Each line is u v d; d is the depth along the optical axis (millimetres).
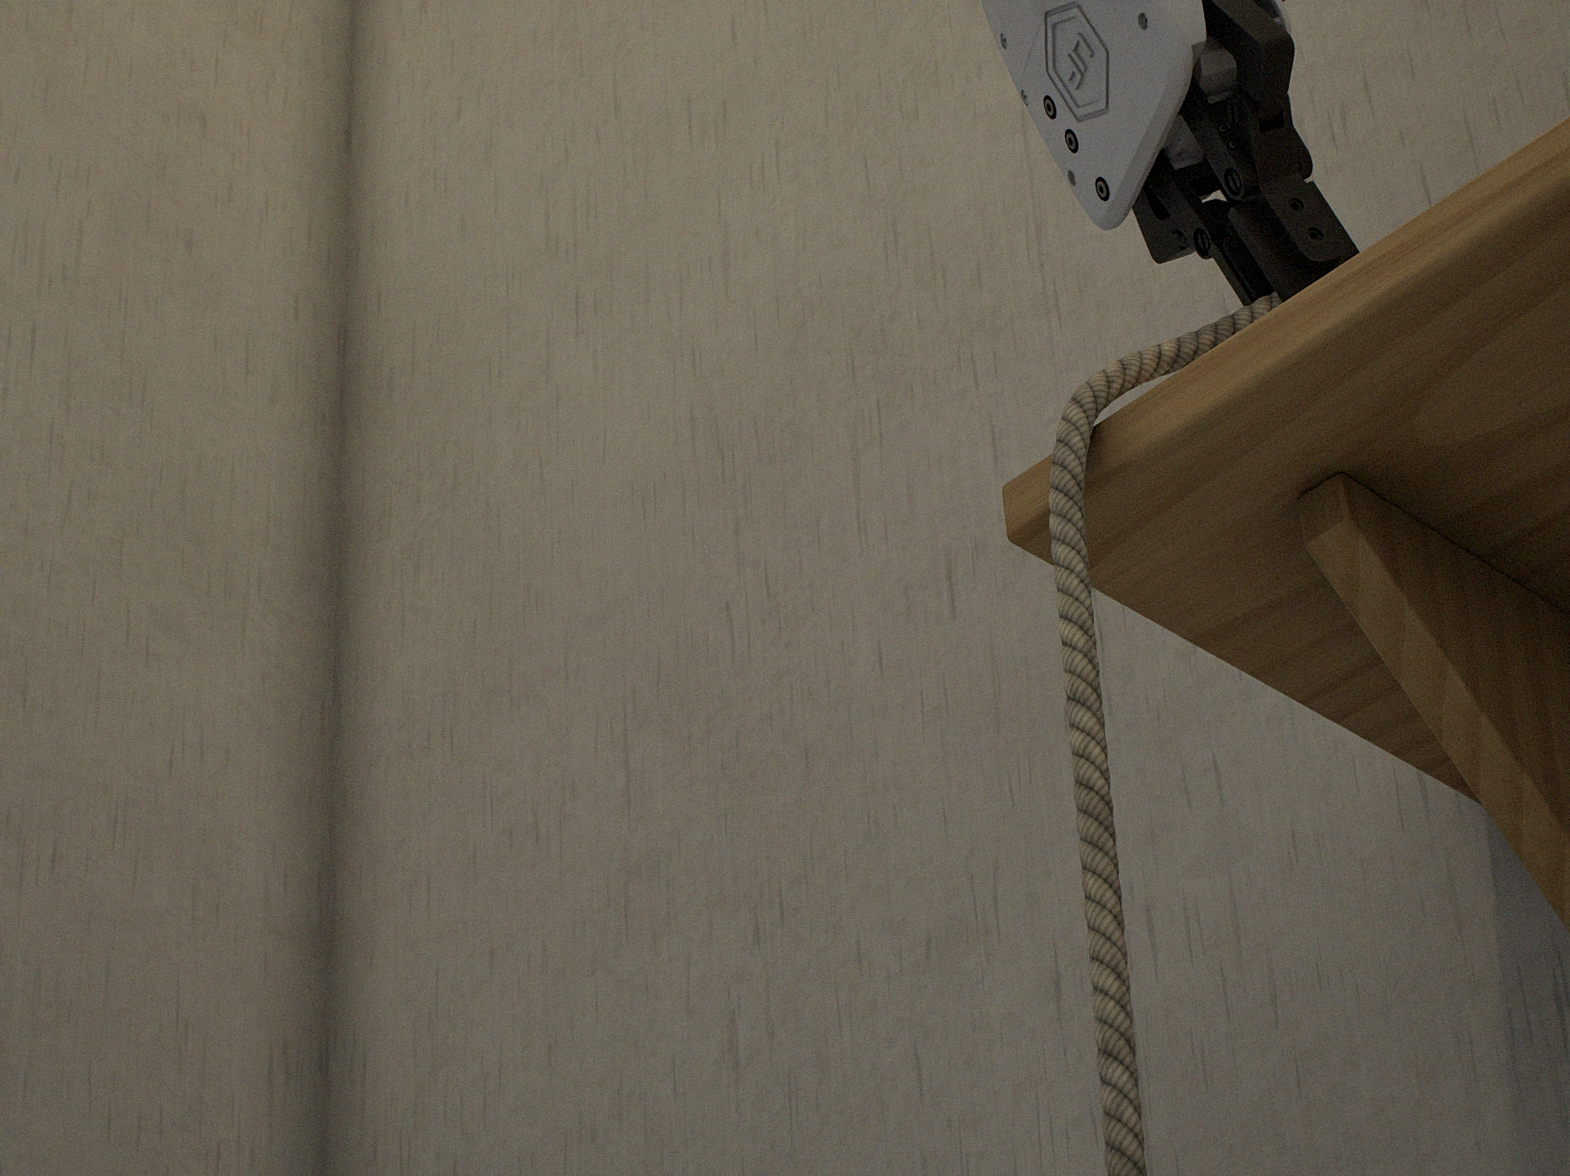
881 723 1468
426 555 1785
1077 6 1152
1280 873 1269
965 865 1396
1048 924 1348
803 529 1558
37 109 1845
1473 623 1059
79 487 1740
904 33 1646
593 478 1698
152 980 1628
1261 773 1295
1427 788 1232
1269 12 1140
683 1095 1472
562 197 1819
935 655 1459
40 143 1834
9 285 1770
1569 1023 1147
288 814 1740
